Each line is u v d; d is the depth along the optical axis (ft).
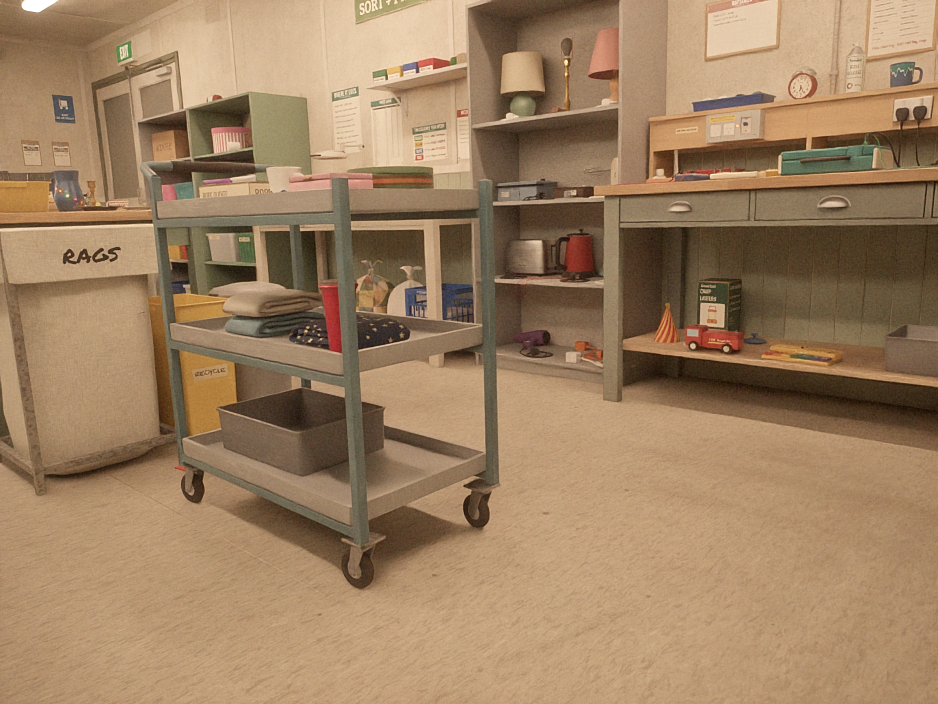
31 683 4.211
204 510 6.652
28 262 6.825
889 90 8.282
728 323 9.864
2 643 4.625
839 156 7.716
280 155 16.444
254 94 15.809
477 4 11.378
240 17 18.142
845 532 5.810
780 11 9.554
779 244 10.046
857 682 3.995
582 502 6.567
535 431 8.726
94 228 7.244
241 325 6.277
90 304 7.417
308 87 16.710
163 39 20.984
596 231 12.005
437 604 4.927
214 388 8.690
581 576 5.243
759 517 6.138
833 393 9.858
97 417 7.599
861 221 7.523
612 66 10.431
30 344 7.134
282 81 17.359
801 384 10.131
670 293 11.093
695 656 4.271
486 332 5.720
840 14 9.109
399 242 15.393
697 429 8.608
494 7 11.534
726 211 8.470
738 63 10.053
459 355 13.539
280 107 16.316
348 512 4.968
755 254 10.294
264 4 17.368
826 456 7.559
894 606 4.731
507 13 11.906
